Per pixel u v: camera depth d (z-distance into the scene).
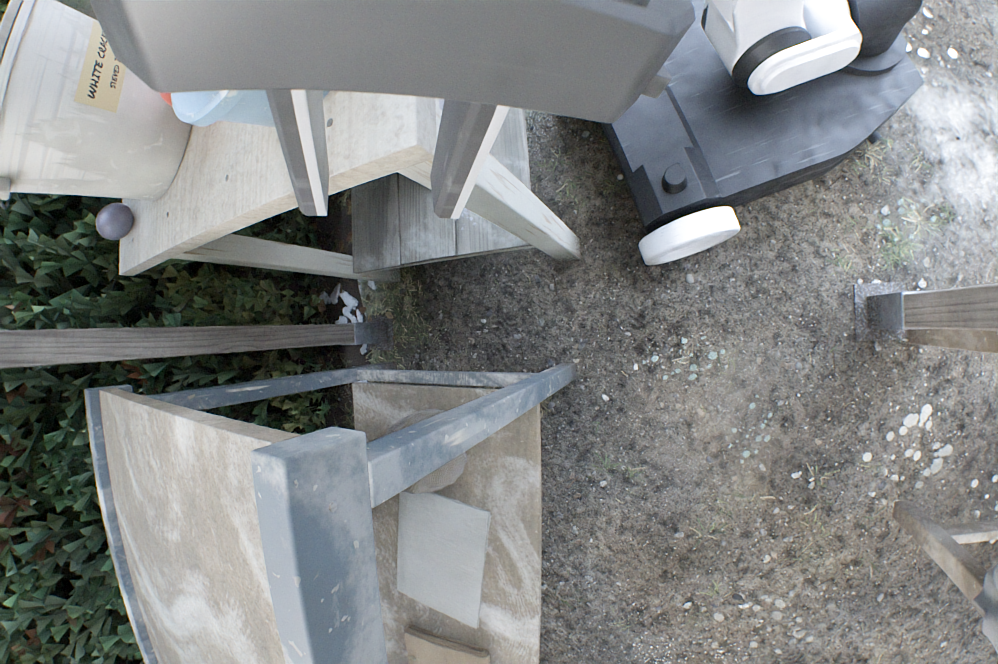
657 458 0.837
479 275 1.066
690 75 0.627
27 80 0.247
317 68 0.056
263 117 0.282
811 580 0.643
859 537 0.595
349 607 0.251
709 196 0.601
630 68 0.061
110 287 0.754
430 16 0.050
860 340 0.611
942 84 0.454
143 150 0.393
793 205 0.674
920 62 0.475
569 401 0.945
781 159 0.559
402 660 0.996
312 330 0.980
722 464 0.763
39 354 0.467
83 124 0.318
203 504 0.318
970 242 0.467
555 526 0.967
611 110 0.071
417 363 1.184
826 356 0.651
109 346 0.567
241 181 0.360
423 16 0.050
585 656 0.917
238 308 0.995
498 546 0.827
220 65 0.052
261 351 1.210
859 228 0.604
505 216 0.540
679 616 0.796
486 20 0.052
